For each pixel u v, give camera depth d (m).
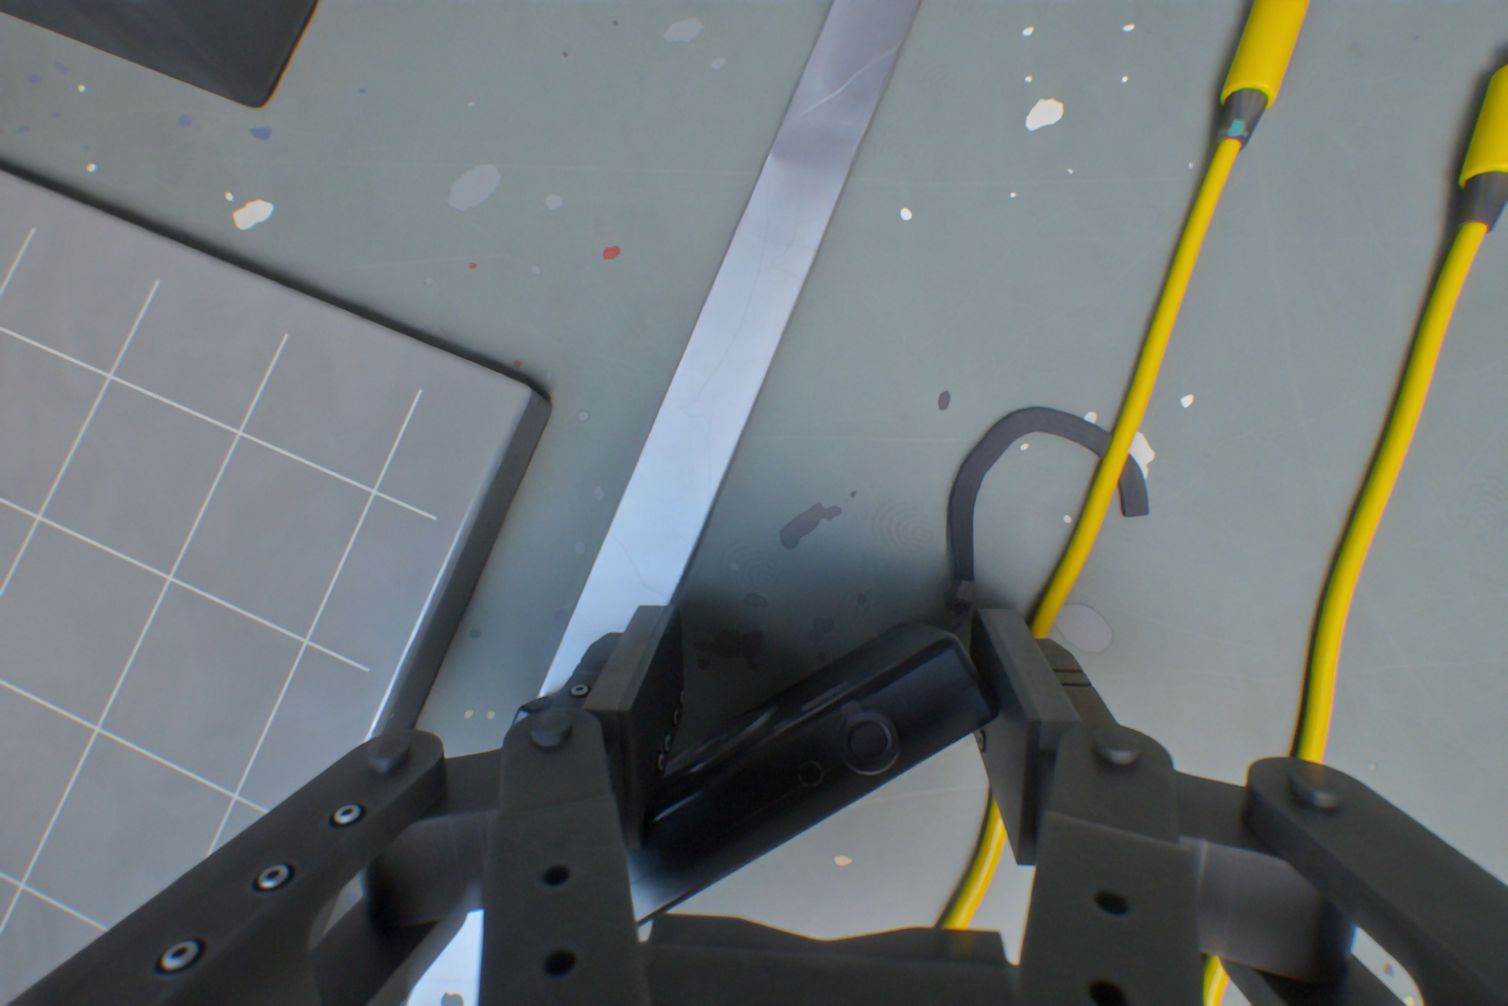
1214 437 0.152
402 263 0.166
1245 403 0.153
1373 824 0.074
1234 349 0.154
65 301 0.151
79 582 0.144
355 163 0.169
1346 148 0.158
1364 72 0.160
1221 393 0.153
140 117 0.174
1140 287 0.157
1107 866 0.063
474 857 0.089
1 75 0.177
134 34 0.154
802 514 0.154
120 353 0.149
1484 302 0.153
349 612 0.140
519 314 0.163
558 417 0.160
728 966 0.062
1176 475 0.151
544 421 0.157
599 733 0.094
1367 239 0.156
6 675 0.142
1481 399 0.150
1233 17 0.163
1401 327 0.153
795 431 0.157
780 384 0.158
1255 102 0.152
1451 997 0.060
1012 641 0.115
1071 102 0.163
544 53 0.171
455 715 0.153
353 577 0.141
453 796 0.091
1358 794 0.078
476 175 0.168
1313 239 0.156
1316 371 0.153
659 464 0.154
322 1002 0.081
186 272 0.151
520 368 0.161
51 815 0.138
